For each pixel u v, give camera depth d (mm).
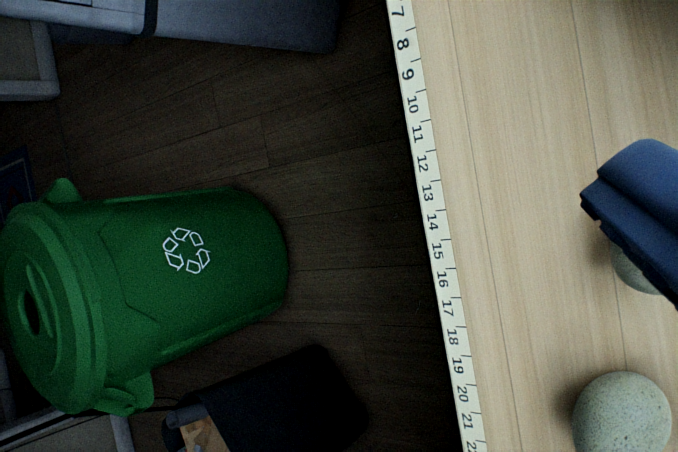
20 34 2622
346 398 1733
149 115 2269
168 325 1505
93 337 1307
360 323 1716
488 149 430
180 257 1542
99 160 2589
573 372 415
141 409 1559
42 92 2671
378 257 1630
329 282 1773
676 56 341
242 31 1321
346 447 1664
